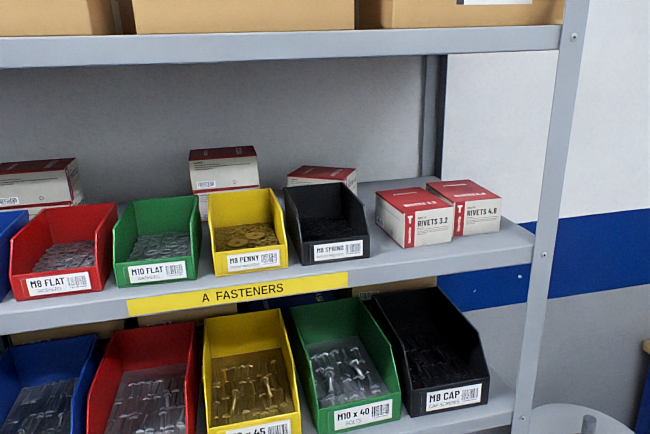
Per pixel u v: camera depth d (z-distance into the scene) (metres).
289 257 0.737
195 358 0.916
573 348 1.473
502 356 1.419
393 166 1.145
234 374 0.930
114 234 0.657
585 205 1.310
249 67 1.000
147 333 0.936
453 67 1.100
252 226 0.814
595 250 1.368
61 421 0.812
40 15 0.548
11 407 0.865
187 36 0.550
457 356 0.968
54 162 0.852
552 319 1.416
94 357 0.885
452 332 0.994
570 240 1.337
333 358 0.975
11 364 0.882
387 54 0.608
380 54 0.606
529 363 0.830
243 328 0.979
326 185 0.846
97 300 0.628
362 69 1.054
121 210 0.971
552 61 1.150
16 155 0.955
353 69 1.050
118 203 1.029
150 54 0.548
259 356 0.985
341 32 0.587
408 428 0.831
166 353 0.958
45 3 0.545
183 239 0.768
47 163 0.846
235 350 0.992
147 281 0.658
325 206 0.858
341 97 1.064
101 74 0.943
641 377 1.585
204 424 0.852
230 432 0.770
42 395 0.890
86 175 0.996
